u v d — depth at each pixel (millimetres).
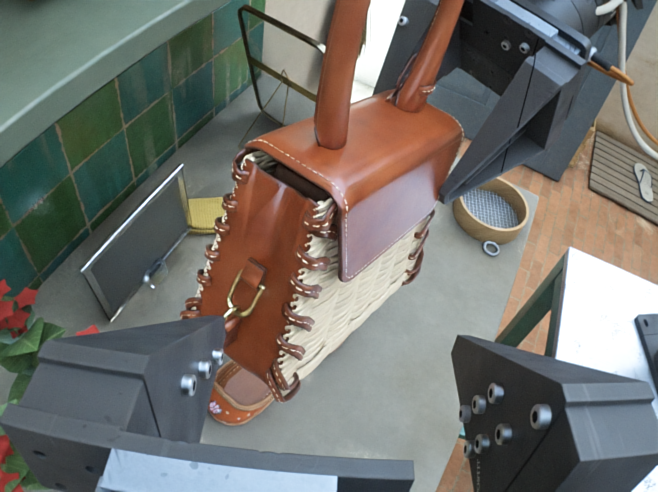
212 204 723
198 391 153
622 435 94
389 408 585
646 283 737
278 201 220
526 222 800
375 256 253
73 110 543
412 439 564
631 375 629
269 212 224
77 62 291
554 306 731
